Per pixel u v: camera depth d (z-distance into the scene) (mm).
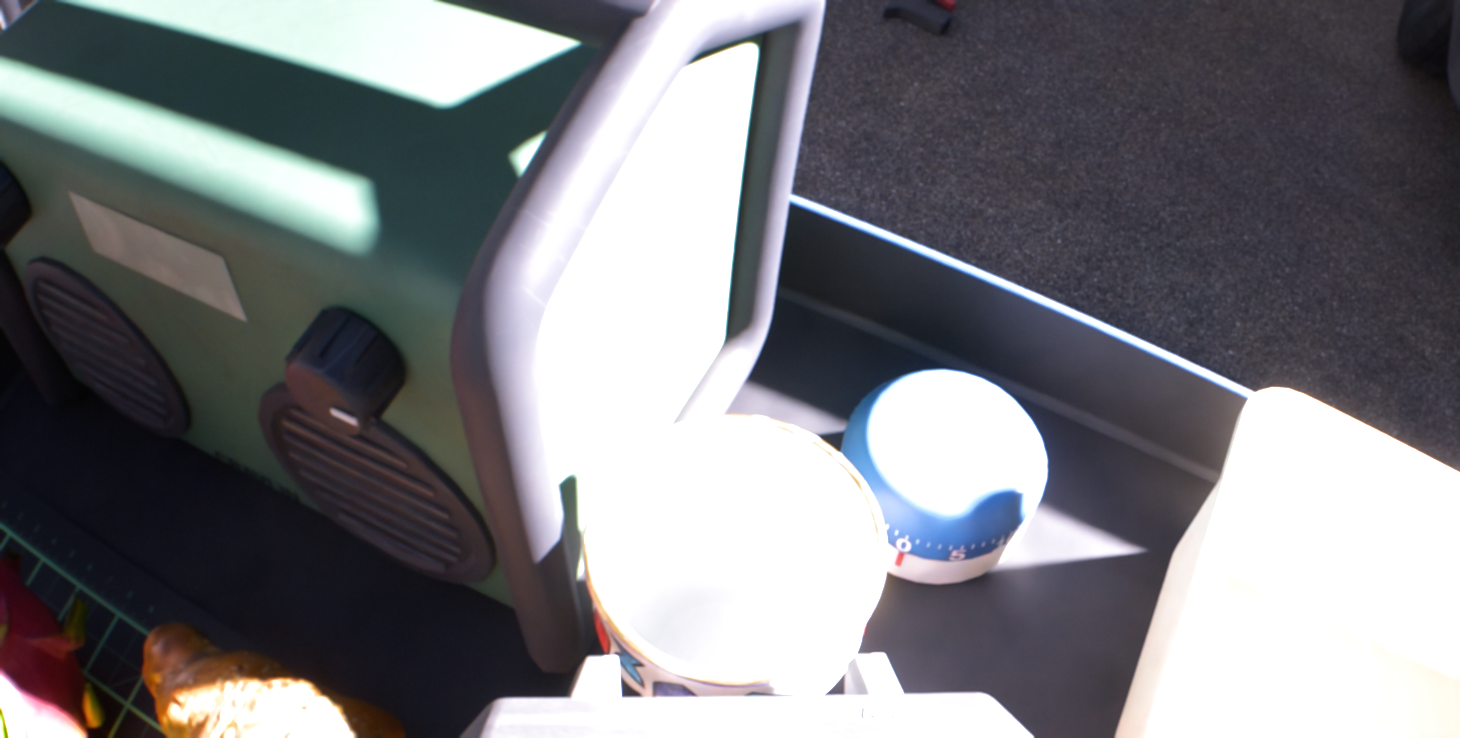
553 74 235
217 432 294
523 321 202
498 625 346
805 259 418
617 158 206
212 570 315
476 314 196
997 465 381
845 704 200
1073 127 1732
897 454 371
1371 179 1921
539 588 286
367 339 214
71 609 255
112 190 194
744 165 323
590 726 180
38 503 291
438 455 260
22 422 300
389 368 220
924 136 1624
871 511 302
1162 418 442
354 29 223
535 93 231
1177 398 430
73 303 247
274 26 216
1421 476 375
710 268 337
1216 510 340
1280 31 2062
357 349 212
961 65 1724
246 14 215
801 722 192
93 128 188
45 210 208
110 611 291
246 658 275
